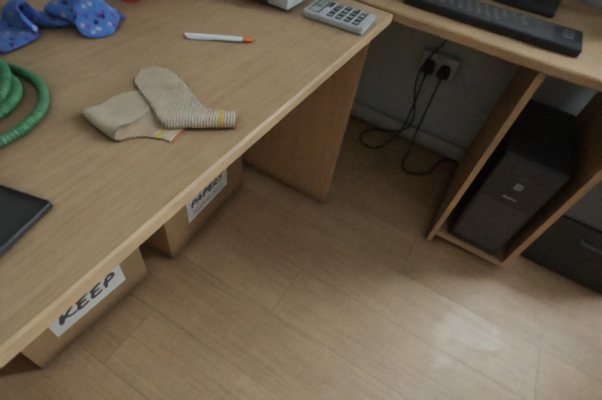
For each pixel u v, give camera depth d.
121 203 0.432
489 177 1.117
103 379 0.969
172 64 0.641
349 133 1.783
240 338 1.081
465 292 1.269
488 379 1.082
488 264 1.360
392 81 1.672
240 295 1.170
